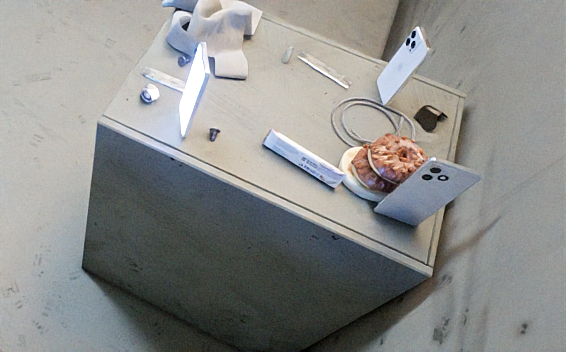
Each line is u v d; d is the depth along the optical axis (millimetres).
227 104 982
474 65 1135
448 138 982
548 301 592
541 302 601
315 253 930
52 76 1936
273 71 1036
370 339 986
